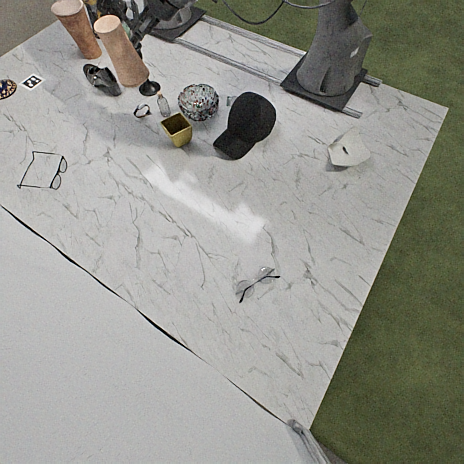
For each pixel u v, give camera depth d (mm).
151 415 261
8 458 135
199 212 826
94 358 303
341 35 823
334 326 680
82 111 1020
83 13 1007
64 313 375
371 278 730
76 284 548
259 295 716
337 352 655
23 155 934
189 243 783
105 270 753
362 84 1056
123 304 655
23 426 158
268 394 620
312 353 655
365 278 730
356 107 1003
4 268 370
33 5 2096
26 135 973
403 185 854
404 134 944
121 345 401
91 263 762
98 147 943
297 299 710
